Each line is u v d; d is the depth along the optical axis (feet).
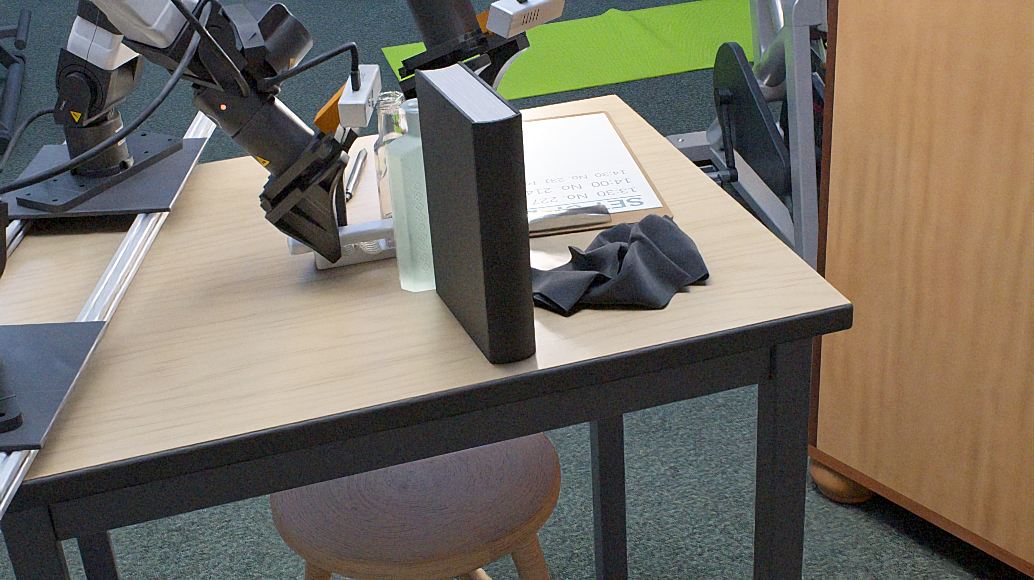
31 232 4.971
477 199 3.759
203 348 4.172
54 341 4.082
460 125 3.751
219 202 5.106
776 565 4.675
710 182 5.009
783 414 4.398
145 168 5.199
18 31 13.016
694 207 4.833
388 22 15.269
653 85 13.070
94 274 4.648
